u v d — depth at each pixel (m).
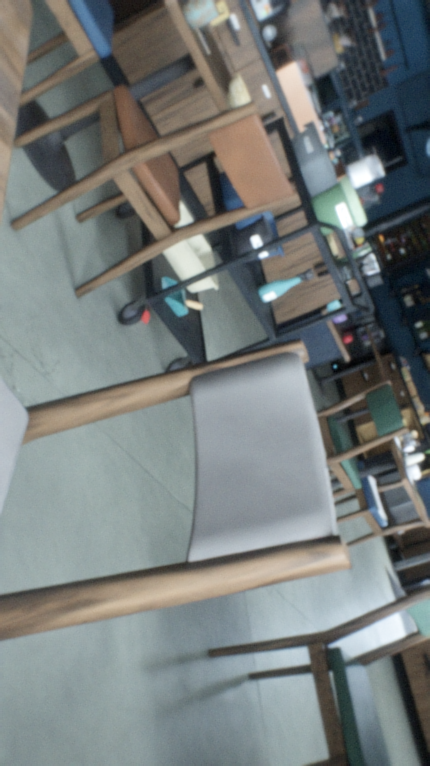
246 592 3.003
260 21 3.923
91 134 3.346
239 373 0.967
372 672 4.835
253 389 0.942
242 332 4.964
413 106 10.012
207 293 4.393
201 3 2.122
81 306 2.483
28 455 1.812
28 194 2.412
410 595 2.217
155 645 2.073
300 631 3.554
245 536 0.745
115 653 1.852
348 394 9.255
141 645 1.996
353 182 5.452
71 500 1.930
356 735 2.062
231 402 0.939
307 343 5.935
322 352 6.046
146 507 2.371
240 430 0.900
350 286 5.487
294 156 2.800
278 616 3.302
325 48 4.670
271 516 0.762
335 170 5.461
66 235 2.595
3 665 1.437
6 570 1.558
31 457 1.821
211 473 0.858
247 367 0.969
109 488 2.168
